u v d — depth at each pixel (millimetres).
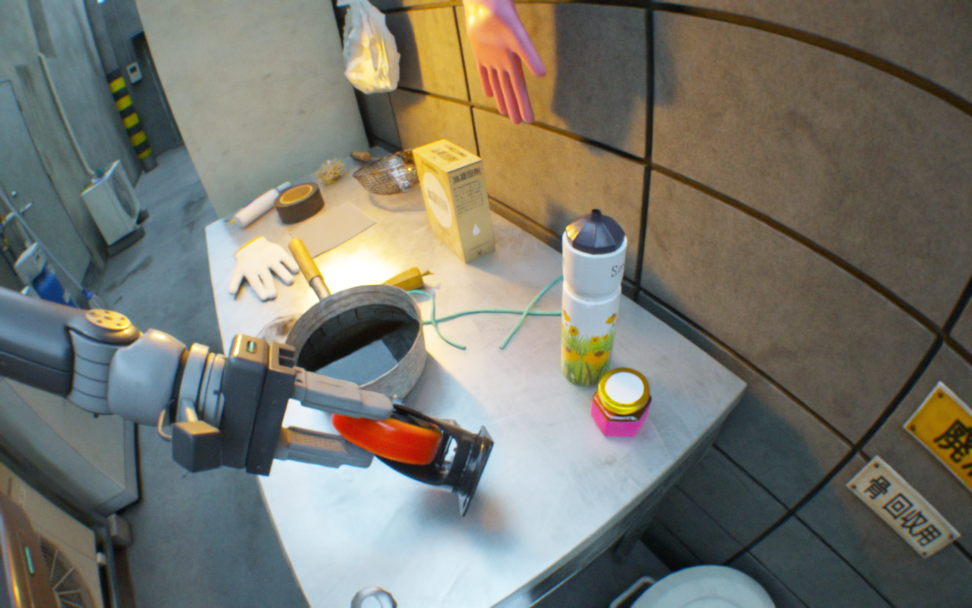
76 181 2758
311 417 539
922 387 258
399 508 433
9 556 203
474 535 401
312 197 936
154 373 236
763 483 536
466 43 659
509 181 785
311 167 1235
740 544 646
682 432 444
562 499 416
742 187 387
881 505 328
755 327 455
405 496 443
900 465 298
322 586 372
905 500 290
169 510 1263
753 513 580
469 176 635
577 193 638
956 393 217
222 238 974
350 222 897
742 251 427
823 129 272
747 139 352
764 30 275
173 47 802
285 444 310
